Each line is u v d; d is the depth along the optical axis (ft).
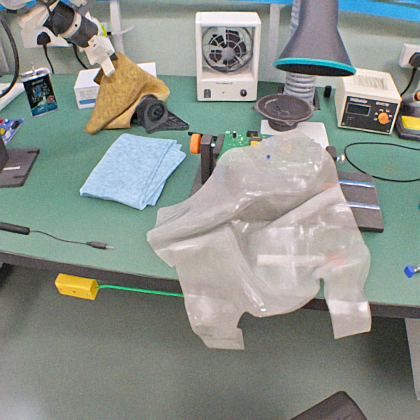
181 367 3.968
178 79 3.437
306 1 1.962
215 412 3.600
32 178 2.390
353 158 2.518
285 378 3.854
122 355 4.062
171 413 3.592
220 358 4.044
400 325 4.254
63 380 3.815
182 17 3.319
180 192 2.267
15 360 3.953
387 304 1.676
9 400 3.599
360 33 3.126
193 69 3.679
